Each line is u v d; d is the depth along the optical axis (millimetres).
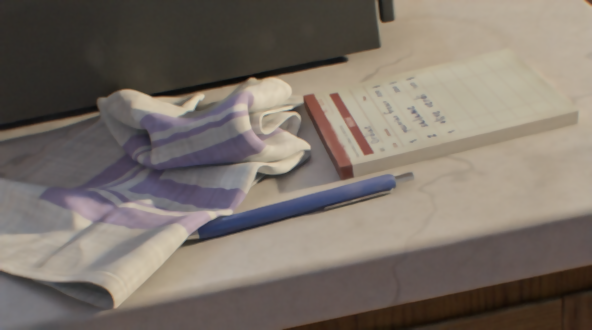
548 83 553
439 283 464
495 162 502
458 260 458
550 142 511
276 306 457
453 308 501
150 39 616
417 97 565
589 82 565
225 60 633
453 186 488
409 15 708
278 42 631
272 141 540
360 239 460
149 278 460
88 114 644
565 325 514
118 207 516
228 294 449
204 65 633
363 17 629
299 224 480
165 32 615
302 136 564
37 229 514
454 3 714
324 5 621
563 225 455
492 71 580
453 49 640
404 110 553
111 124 596
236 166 510
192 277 455
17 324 445
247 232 482
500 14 681
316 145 552
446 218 464
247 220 479
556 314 508
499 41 639
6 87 621
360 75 627
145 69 628
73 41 610
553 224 454
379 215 476
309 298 458
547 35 635
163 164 524
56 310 449
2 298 465
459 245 452
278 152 520
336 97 583
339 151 521
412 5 725
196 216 470
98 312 446
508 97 546
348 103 573
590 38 620
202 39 622
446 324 501
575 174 479
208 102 629
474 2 709
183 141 515
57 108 635
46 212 518
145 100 571
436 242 451
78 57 616
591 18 648
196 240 483
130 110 554
